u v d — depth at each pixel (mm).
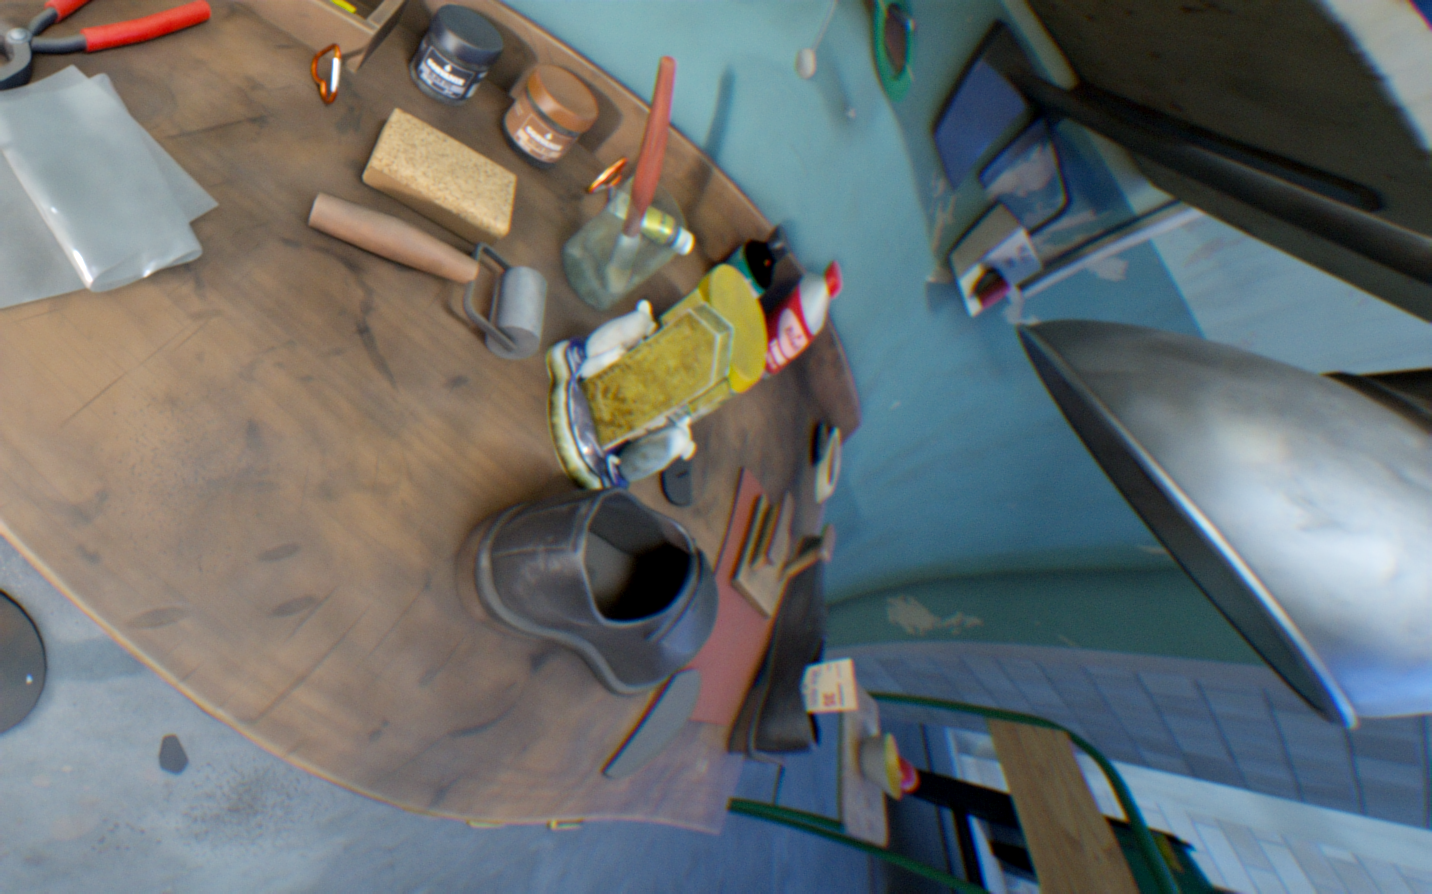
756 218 291
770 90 257
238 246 346
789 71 231
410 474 252
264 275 333
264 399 282
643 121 369
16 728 521
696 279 331
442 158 367
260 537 234
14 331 301
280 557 227
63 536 232
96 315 311
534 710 140
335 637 198
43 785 458
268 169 388
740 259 282
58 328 304
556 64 417
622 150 397
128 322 309
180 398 281
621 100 380
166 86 437
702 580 108
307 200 372
